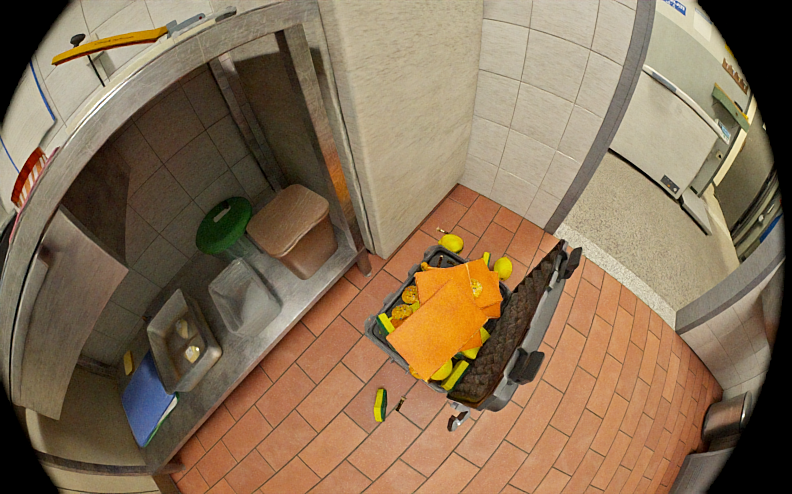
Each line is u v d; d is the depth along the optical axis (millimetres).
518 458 515
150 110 431
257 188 972
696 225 810
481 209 1065
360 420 661
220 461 559
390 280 923
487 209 1061
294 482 538
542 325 357
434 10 346
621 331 657
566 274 372
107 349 551
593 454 434
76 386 293
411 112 517
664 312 624
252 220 623
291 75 307
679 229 833
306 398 710
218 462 555
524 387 647
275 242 568
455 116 696
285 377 753
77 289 136
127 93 113
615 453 395
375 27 297
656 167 970
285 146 739
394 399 690
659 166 940
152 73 125
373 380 731
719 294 283
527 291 508
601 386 571
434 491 501
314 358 787
